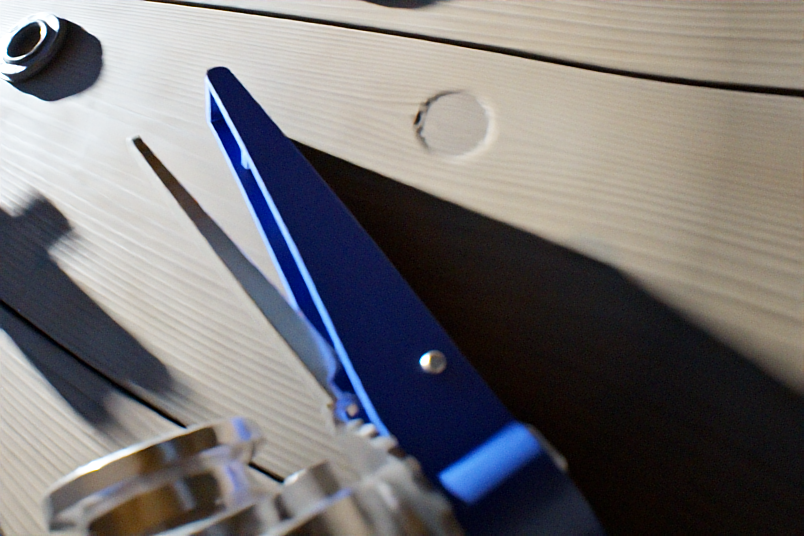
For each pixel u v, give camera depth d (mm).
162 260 178
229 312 156
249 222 172
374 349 107
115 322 171
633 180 118
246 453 93
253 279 133
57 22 280
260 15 229
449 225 140
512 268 123
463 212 140
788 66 119
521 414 102
